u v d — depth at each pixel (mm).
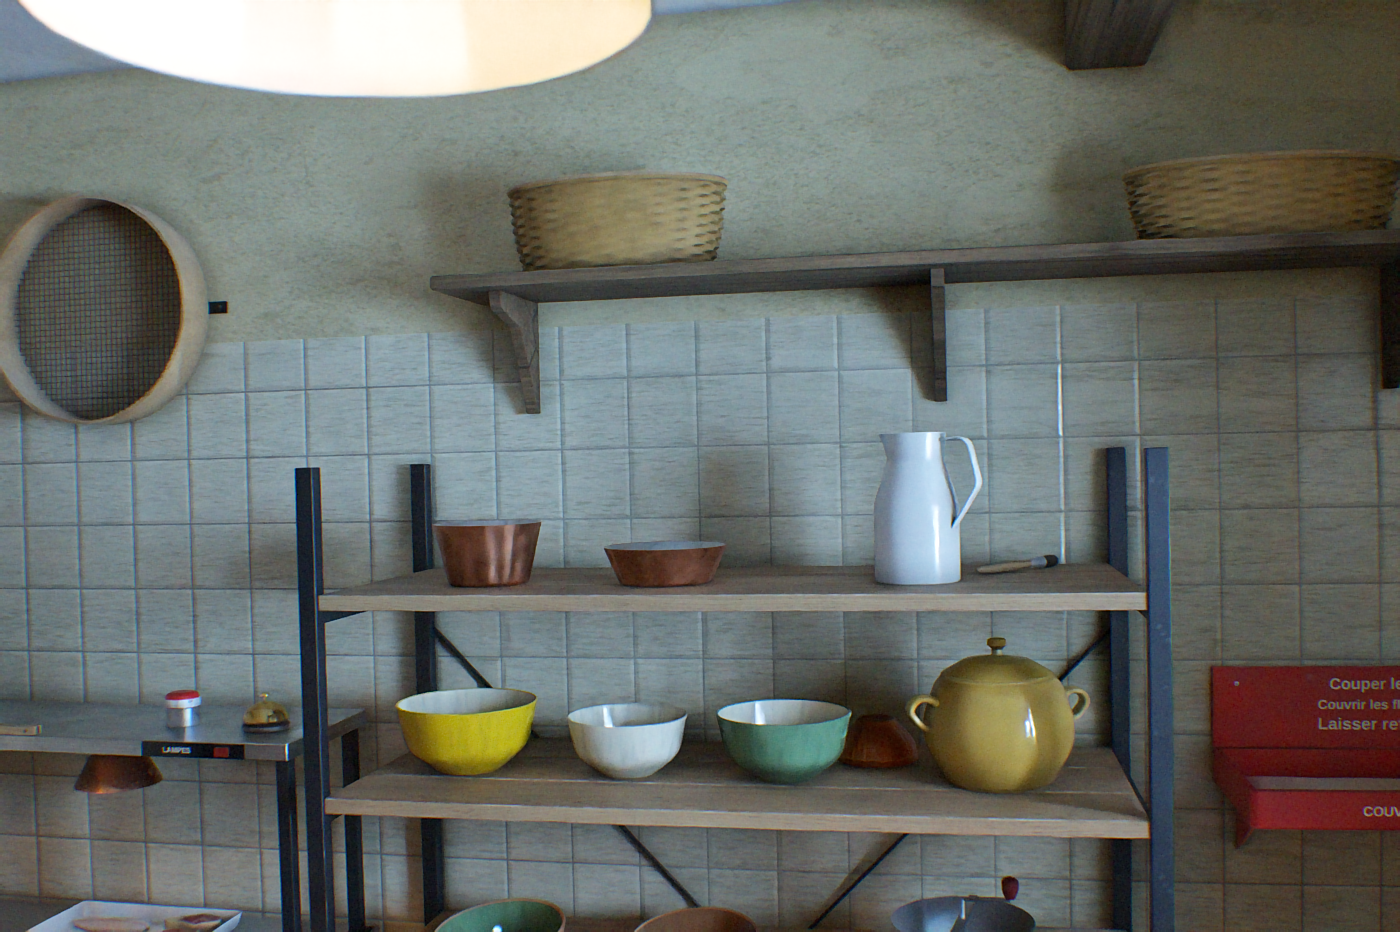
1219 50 2218
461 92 720
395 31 706
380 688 2533
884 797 1973
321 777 2036
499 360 2476
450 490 2499
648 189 2186
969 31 2299
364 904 2499
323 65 708
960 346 2311
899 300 2330
